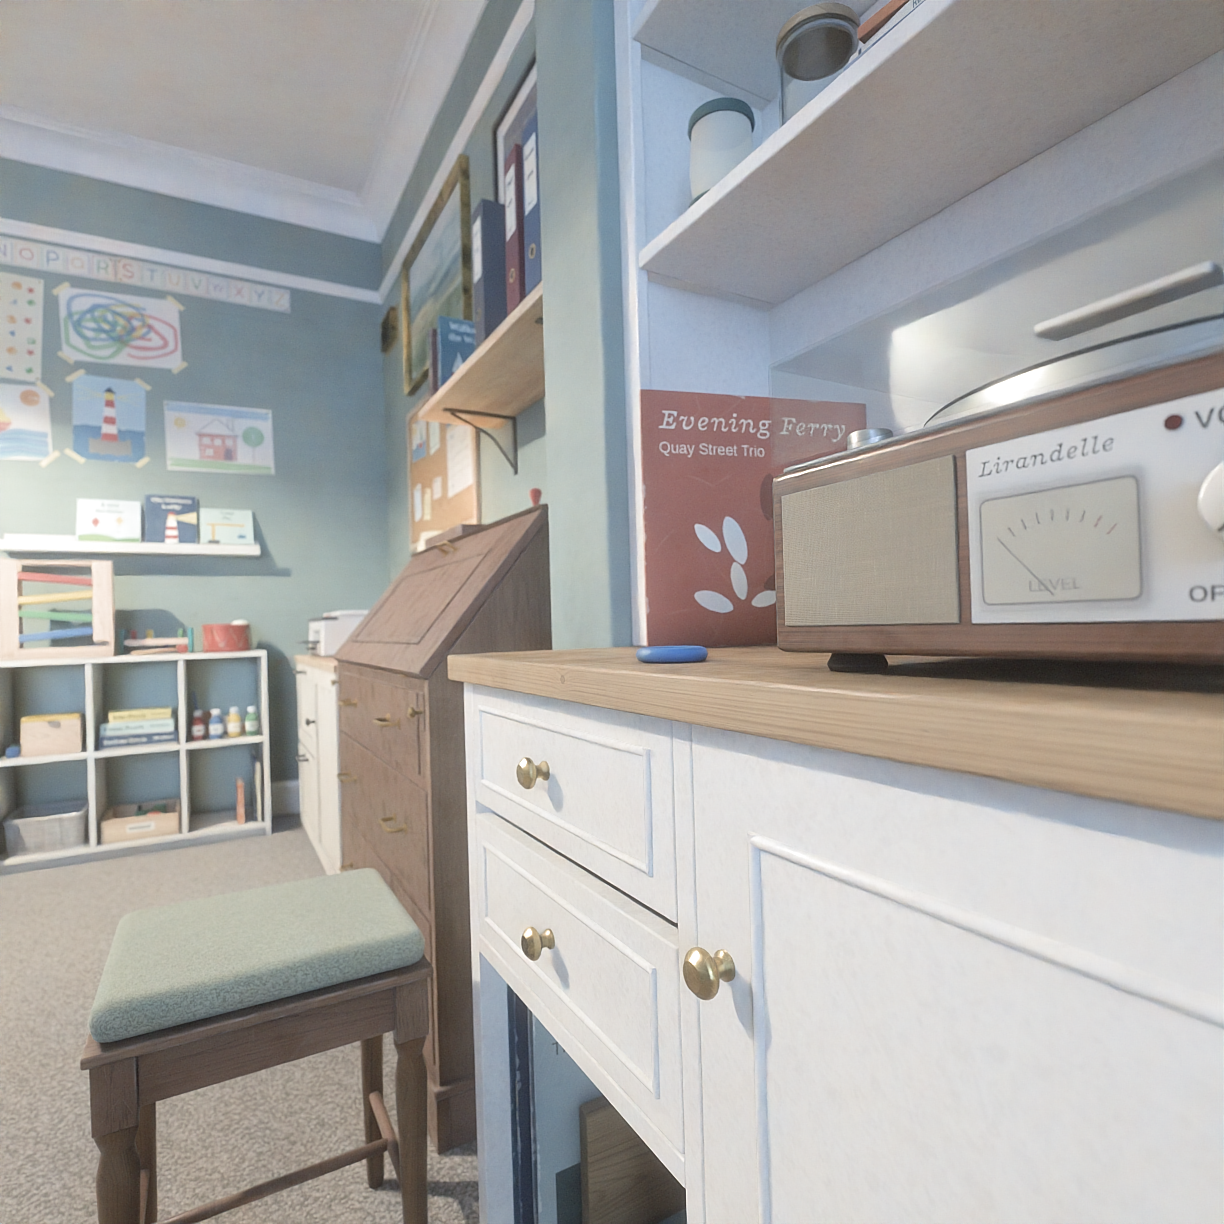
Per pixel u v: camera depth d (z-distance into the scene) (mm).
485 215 1552
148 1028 701
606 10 1002
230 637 2881
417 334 2917
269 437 3261
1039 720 248
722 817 436
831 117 685
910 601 355
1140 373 272
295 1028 775
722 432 881
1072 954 256
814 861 366
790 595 428
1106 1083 250
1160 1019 235
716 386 1061
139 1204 704
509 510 2103
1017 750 255
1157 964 235
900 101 665
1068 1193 261
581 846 605
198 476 3117
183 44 2454
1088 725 234
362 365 3475
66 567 2876
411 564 1958
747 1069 421
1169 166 648
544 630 1233
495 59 2063
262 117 2819
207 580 3126
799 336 1058
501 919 778
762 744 403
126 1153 694
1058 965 263
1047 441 295
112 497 2959
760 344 1107
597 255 994
